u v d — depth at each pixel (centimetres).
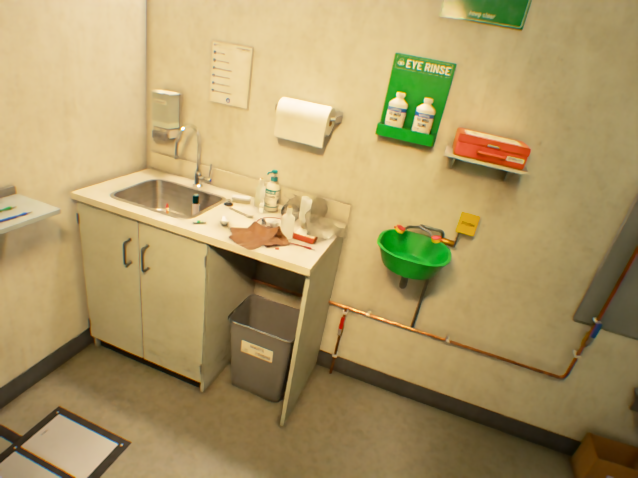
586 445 182.8
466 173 163.9
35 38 138.6
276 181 181.2
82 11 152.5
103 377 192.4
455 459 183.9
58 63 149.8
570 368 175.6
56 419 167.2
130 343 195.7
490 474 179.4
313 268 148.0
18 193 149.8
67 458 153.2
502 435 201.0
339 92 168.4
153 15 182.1
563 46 137.5
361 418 197.0
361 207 184.2
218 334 192.2
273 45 169.9
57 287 180.3
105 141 183.0
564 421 190.7
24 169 149.4
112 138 186.5
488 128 155.1
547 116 147.0
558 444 195.5
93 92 168.9
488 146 140.1
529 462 188.4
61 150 162.4
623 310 161.9
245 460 166.9
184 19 178.1
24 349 171.9
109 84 175.6
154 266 170.8
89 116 170.6
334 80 167.2
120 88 182.2
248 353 188.0
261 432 180.5
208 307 173.6
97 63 166.4
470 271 178.6
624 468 169.7
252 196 199.2
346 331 212.5
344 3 155.1
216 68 181.4
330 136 176.6
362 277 197.4
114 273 180.8
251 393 199.7
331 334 216.4
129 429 170.2
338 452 177.7
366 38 157.3
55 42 146.1
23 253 159.0
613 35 131.6
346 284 201.8
